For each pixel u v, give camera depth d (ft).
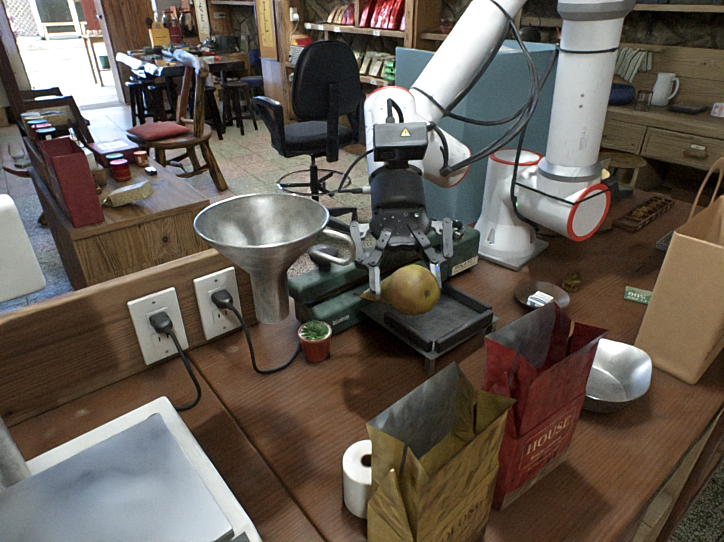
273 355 2.648
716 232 2.759
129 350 2.439
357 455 1.821
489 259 3.560
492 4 2.641
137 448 1.648
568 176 2.863
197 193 6.374
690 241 2.229
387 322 2.663
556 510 1.858
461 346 2.715
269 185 13.347
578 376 1.743
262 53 18.470
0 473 1.532
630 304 3.078
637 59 9.187
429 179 2.574
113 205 5.958
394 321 2.606
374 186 2.145
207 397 2.374
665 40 8.994
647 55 9.170
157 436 1.692
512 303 3.088
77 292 2.208
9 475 1.545
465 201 8.151
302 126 9.746
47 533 1.390
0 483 1.599
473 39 2.655
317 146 9.169
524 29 10.263
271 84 18.748
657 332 2.489
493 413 1.469
